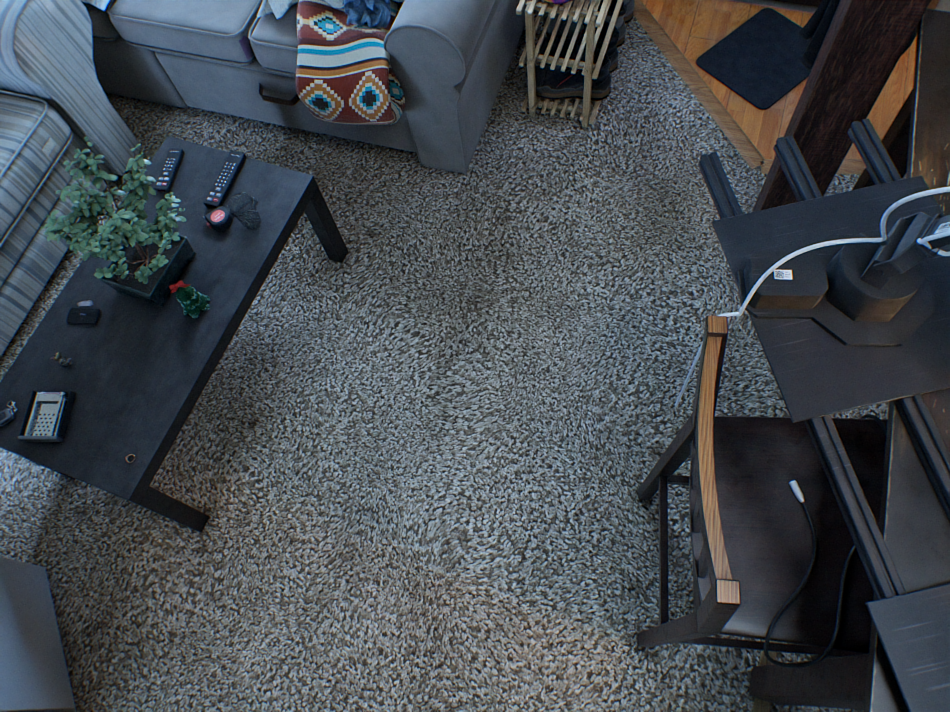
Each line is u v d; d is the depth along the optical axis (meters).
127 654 1.974
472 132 2.471
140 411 1.826
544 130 2.598
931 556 1.061
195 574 2.049
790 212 1.278
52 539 2.125
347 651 1.932
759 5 2.760
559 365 2.220
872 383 1.138
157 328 1.922
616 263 2.350
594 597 1.937
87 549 2.104
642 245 2.370
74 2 2.256
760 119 2.538
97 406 1.842
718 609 0.984
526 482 2.080
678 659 1.859
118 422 1.819
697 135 2.534
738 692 1.816
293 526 2.083
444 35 1.988
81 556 2.097
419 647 1.921
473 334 2.287
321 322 2.350
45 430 1.818
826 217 1.268
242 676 1.927
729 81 2.609
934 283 1.199
